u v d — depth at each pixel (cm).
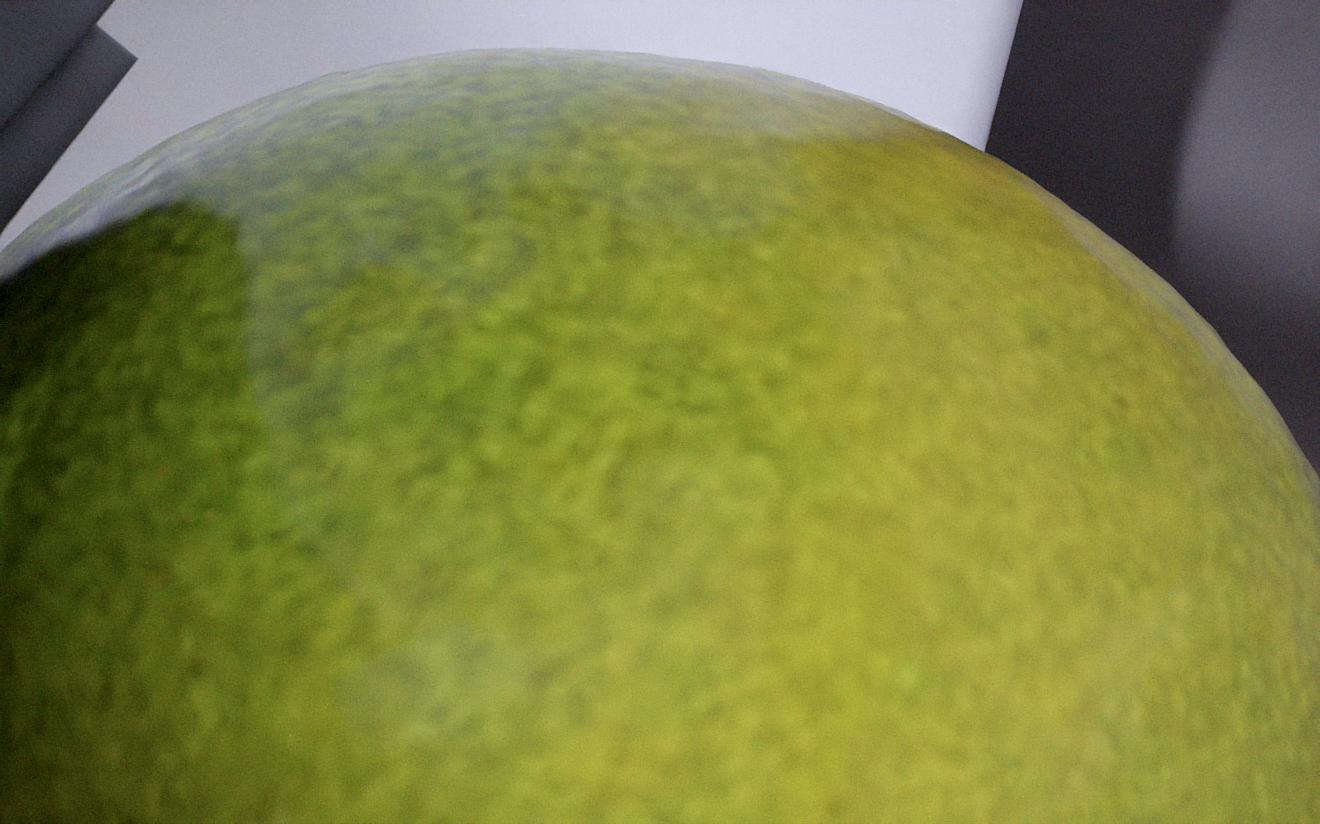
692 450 8.0
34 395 8.6
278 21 20.5
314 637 7.8
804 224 8.7
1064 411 8.7
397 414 8.1
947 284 8.8
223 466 8.1
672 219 8.6
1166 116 35.7
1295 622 9.1
